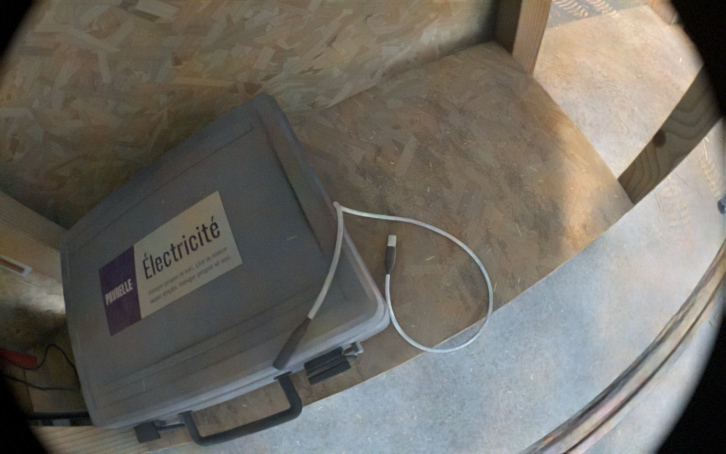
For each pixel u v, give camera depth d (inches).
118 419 9.14
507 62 17.19
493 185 14.71
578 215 13.45
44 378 22.91
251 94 16.27
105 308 10.93
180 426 11.36
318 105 19.18
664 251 18.37
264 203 11.32
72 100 10.67
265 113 12.71
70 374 22.71
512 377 18.18
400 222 14.83
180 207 11.91
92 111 11.82
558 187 14.10
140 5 9.34
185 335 10.07
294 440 18.85
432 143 15.97
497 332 19.44
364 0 14.10
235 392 10.67
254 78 15.50
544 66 26.18
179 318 10.32
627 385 9.56
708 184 18.83
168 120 14.90
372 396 19.33
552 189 14.13
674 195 19.58
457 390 18.58
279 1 12.42
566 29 27.72
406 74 17.82
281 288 10.16
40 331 23.15
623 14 28.03
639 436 13.74
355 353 11.94
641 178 11.80
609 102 23.79
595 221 13.17
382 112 17.08
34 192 12.67
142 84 12.42
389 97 17.38
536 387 17.57
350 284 9.81
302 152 12.01
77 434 8.67
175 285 10.76
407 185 15.40
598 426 9.44
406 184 15.42
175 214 11.84
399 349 12.91
